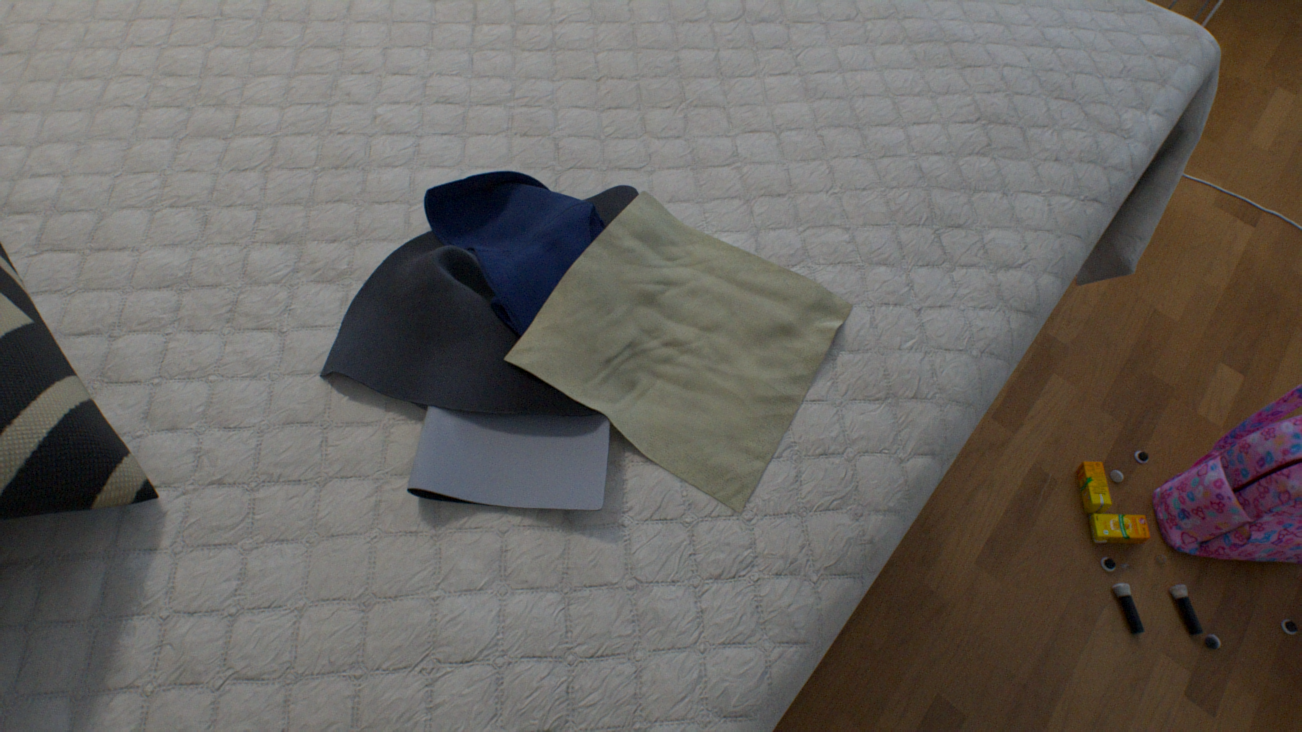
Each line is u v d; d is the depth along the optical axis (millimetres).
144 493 531
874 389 647
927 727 1437
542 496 562
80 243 662
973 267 729
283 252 671
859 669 1483
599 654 520
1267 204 2278
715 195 754
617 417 595
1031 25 936
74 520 538
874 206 746
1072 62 898
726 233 723
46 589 517
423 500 561
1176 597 1592
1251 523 1503
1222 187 2301
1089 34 941
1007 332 706
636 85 833
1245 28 2771
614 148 783
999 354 695
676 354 642
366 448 581
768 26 895
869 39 889
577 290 633
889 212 744
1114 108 873
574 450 581
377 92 788
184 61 789
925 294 701
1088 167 819
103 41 797
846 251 715
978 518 1669
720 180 766
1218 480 1536
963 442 670
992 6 951
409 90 794
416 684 497
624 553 556
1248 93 2563
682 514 575
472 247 654
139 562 527
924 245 731
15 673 493
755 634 543
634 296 649
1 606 511
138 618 510
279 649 504
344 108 771
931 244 733
